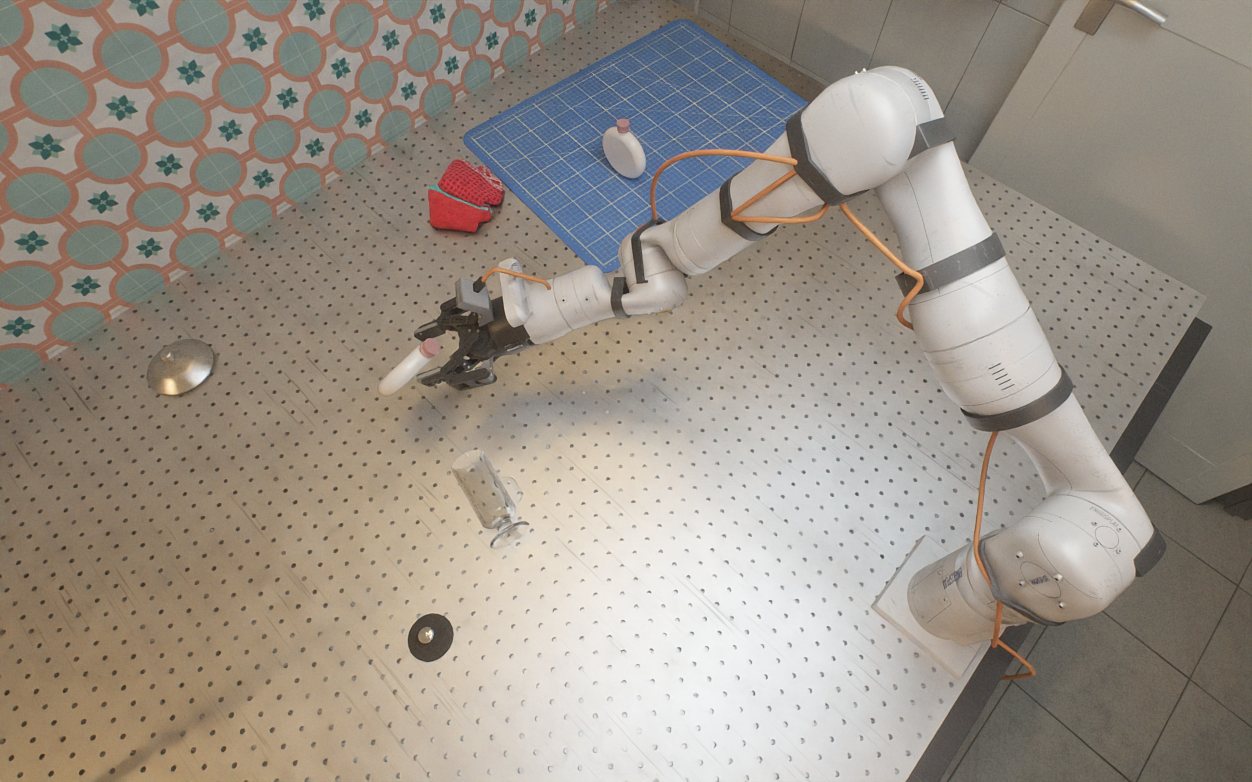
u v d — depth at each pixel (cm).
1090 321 106.7
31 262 92.5
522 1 128.7
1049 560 55.4
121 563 87.5
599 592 85.9
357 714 79.0
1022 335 52.8
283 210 117.5
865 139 50.3
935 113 53.4
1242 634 160.1
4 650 82.3
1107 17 123.3
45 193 88.7
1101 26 124.9
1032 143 148.5
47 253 93.3
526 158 123.8
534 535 89.5
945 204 55.2
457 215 113.8
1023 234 115.5
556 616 84.5
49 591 85.8
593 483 93.1
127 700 79.6
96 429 96.9
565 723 78.6
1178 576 166.8
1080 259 112.8
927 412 98.7
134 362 102.5
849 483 93.2
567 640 83.1
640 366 102.4
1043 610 60.0
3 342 96.2
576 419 97.9
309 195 119.5
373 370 101.9
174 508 91.2
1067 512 56.9
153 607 84.9
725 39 141.6
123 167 93.8
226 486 92.8
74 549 88.4
